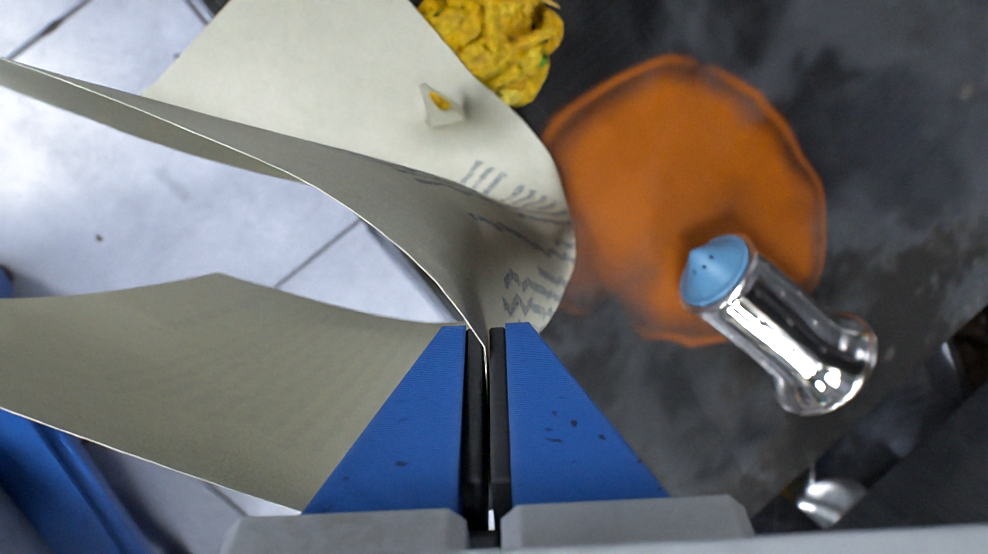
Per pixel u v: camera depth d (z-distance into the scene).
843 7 0.337
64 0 0.746
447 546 0.065
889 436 1.080
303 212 0.891
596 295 0.337
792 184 0.356
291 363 0.204
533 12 0.267
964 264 0.414
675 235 0.341
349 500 0.074
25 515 0.731
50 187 0.791
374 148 0.275
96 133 0.791
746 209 0.351
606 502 0.068
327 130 0.270
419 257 0.100
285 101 0.266
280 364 0.199
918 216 0.391
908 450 1.104
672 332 0.358
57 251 0.812
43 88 0.186
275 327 0.242
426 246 0.104
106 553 0.771
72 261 0.820
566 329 0.337
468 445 0.083
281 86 0.264
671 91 0.319
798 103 0.344
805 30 0.333
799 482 0.873
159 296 0.236
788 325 0.328
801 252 0.370
